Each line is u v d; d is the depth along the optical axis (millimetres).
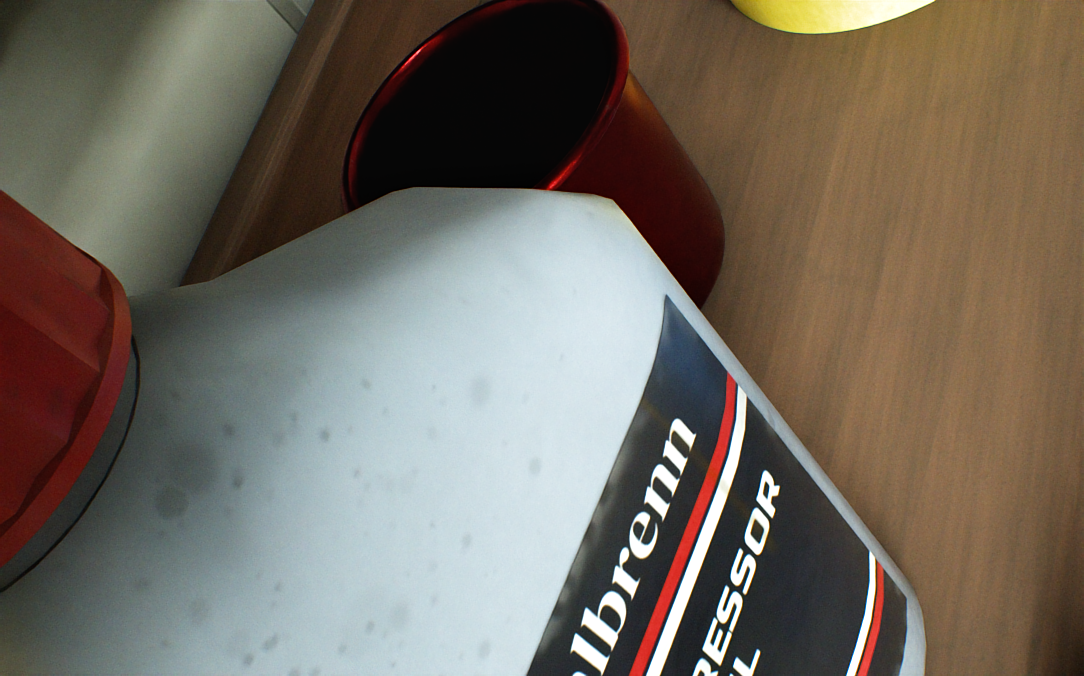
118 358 151
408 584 177
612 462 207
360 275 191
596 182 356
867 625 280
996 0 412
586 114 425
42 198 403
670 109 459
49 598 151
